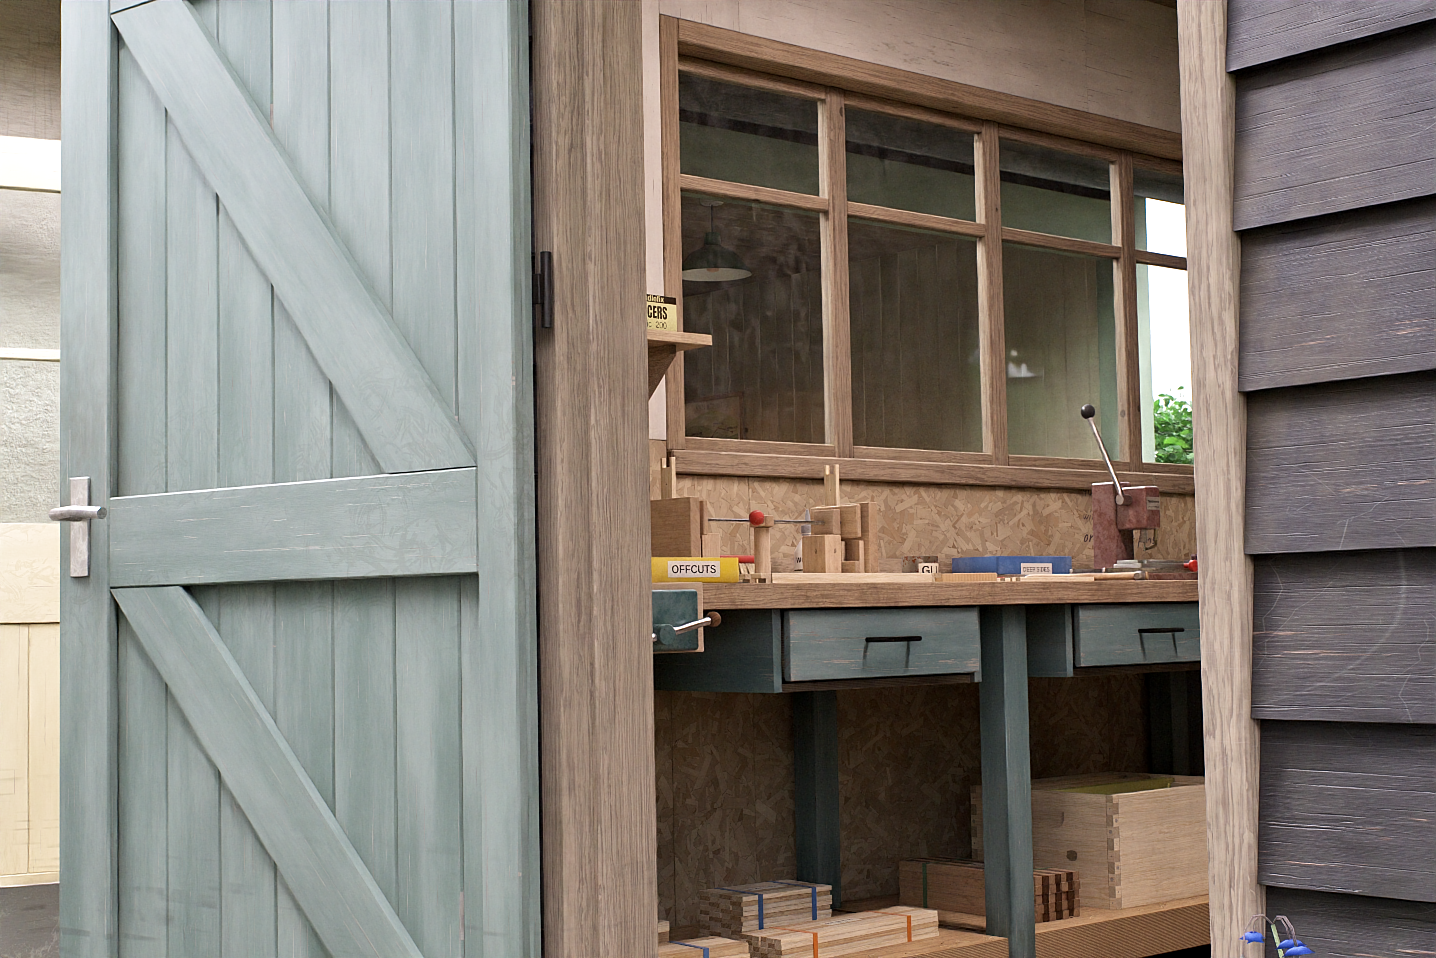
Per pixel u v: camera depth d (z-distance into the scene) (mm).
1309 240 1787
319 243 2826
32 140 4910
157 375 3068
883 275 9048
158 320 3072
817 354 9364
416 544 2680
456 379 2676
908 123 6689
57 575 4868
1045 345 8312
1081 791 4547
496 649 2581
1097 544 4742
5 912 4756
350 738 2771
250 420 2929
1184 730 5230
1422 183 1692
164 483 3046
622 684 2665
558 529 2617
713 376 9934
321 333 2815
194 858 2967
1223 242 1838
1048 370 8296
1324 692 1752
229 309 2969
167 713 3023
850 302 9206
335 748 2789
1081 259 8180
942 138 6894
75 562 3135
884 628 3719
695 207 7901
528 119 2633
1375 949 1716
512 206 2600
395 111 2768
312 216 2837
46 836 4820
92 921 3079
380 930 2694
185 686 2967
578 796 2607
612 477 2676
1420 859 1679
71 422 3165
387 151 2774
